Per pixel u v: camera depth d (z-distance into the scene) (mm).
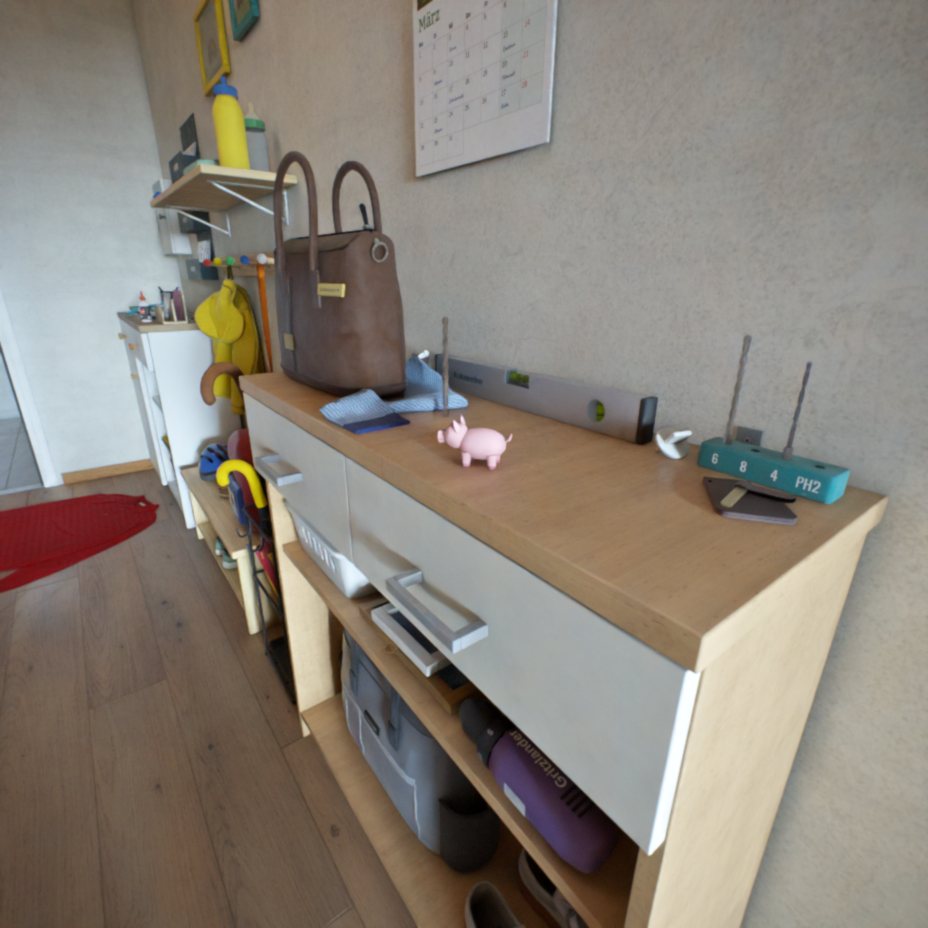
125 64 2313
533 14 595
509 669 403
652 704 292
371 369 698
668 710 283
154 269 2596
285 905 875
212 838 978
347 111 989
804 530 363
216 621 1591
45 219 2297
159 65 2097
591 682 329
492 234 738
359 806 961
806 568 330
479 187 740
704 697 291
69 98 2234
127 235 2491
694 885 409
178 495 2313
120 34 2275
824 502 406
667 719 285
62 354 2468
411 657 679
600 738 333
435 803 833
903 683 445
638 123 531
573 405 609
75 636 1519
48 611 1631
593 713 334
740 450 456
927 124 362
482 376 736
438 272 861
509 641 395
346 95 980
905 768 457
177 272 2660
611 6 528
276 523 999
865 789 488
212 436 2124
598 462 493
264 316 1500
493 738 531
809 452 466
